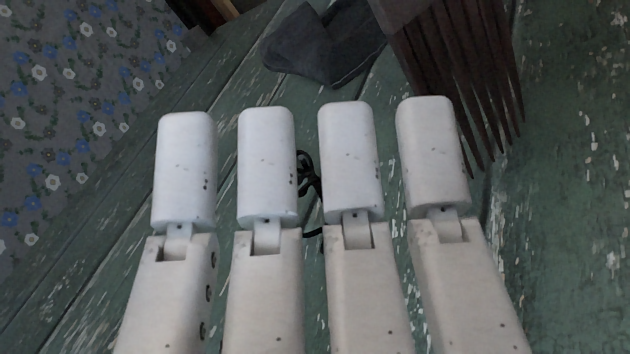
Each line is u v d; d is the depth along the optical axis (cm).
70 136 89.2
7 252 78.3
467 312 9.2
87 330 51.3
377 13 27.4
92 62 95.0
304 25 69.4
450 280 9.7
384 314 9.2
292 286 9.9
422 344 28.1
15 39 84.7
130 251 58.6
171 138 12.0
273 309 9.4
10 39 84.0
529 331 25.2
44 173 84.7
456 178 11.4
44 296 63.9
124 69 100.1
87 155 91.1
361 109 12.2
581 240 27.0
